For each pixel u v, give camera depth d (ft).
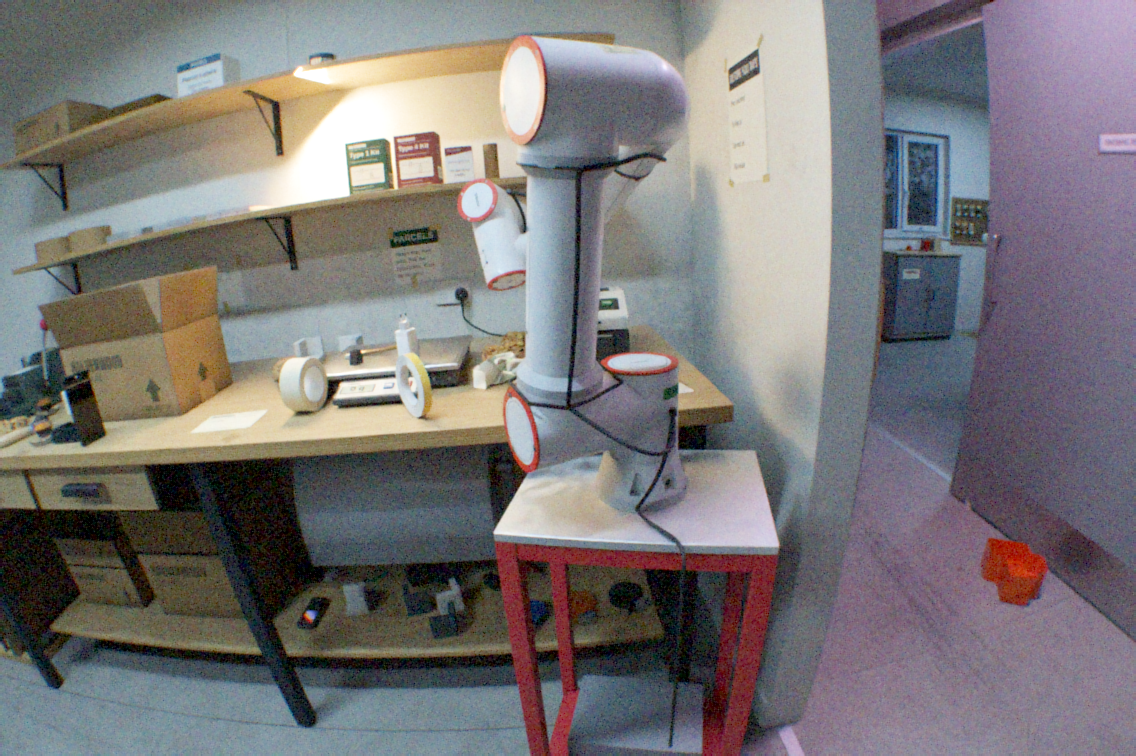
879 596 5.193
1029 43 4.226
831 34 2.300
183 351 3.662
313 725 4.099
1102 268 4.000
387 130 4.702
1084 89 3.685
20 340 4.961
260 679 4.587
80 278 4.831
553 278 1.969
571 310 2.030
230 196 4.756
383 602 4.901
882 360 13.565
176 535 4.230
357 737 4.010
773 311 3.525
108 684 4.191
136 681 4.312
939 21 5.716
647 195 5.061
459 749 3.929
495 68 4.517
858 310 2.785
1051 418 4.935
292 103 4.530
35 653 3.775
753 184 3.582
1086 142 3.866
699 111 4.472
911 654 4.318
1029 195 4.877
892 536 6.191
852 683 4.156
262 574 4.570
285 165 4.717
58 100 4.149
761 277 3.663
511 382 2.329
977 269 15.918
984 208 15.158
